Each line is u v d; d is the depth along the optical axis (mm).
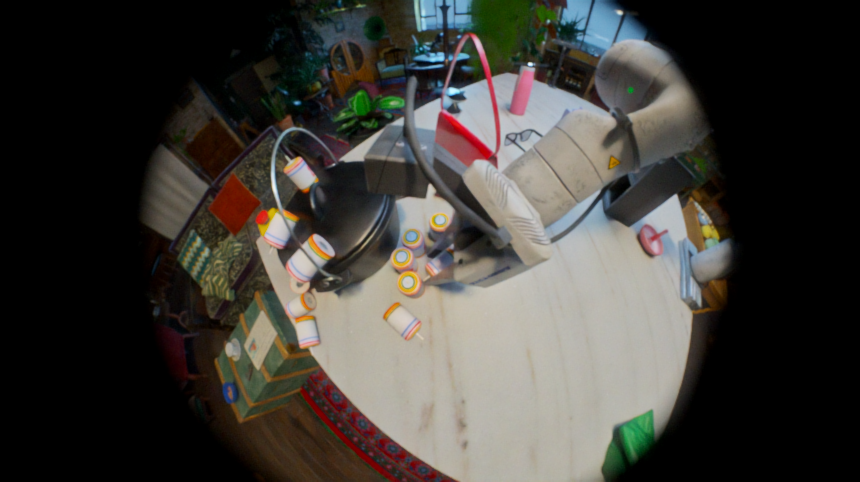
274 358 580
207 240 799
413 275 262
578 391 194
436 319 283
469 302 292
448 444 181
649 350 188
